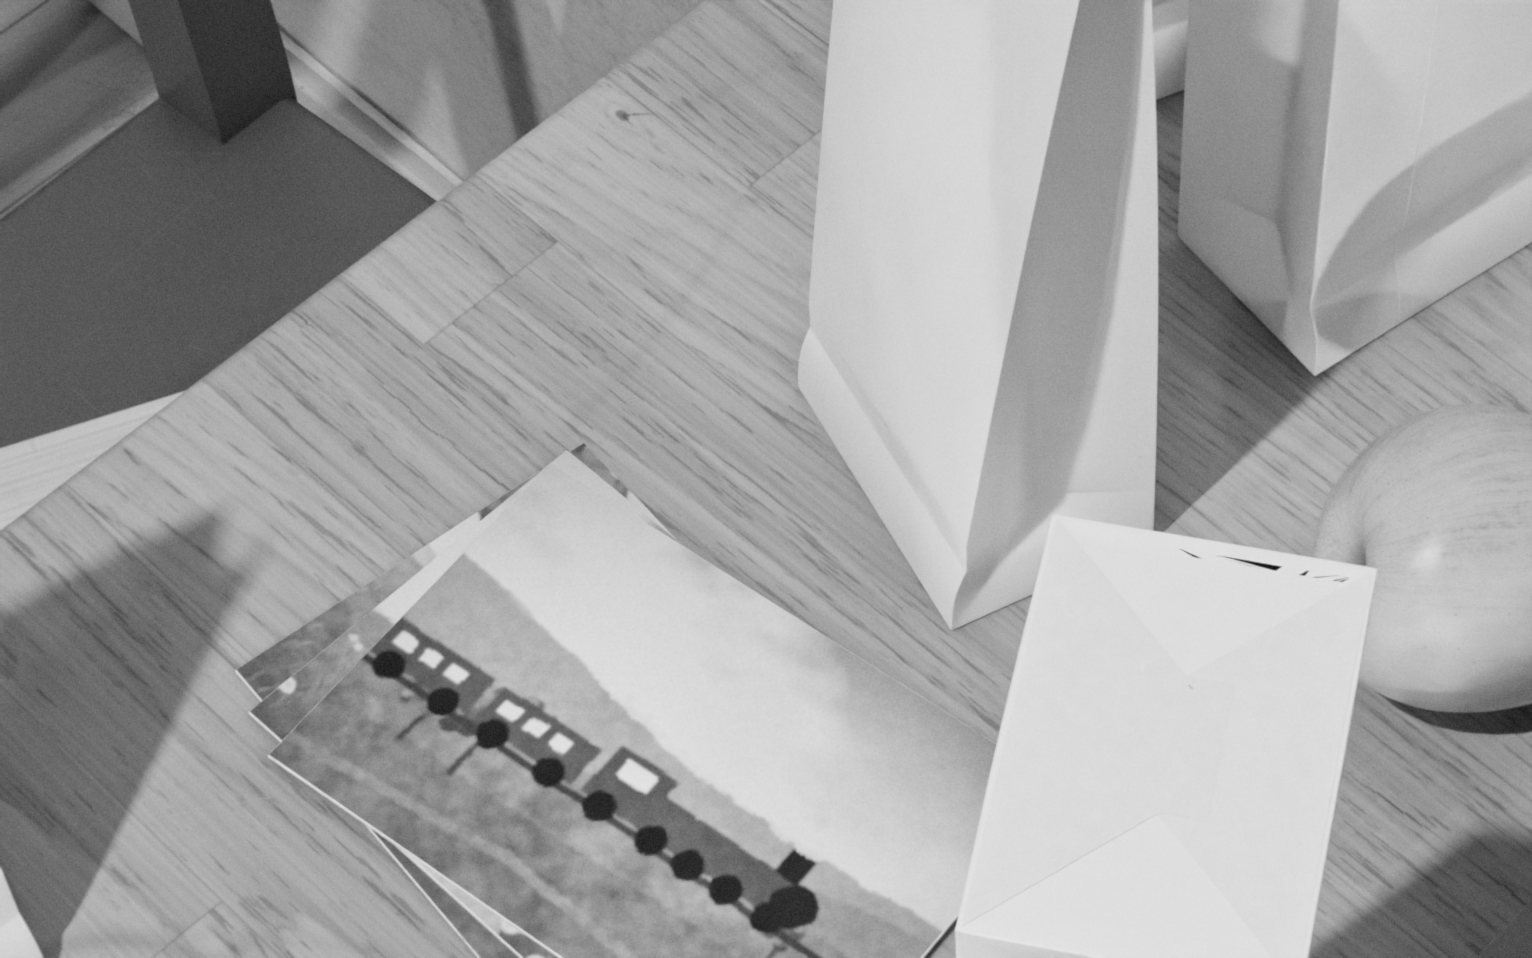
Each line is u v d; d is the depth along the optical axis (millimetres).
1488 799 923
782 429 991
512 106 1783
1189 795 646
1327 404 987
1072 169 862
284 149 1419
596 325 1011
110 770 944
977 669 949
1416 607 884
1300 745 651
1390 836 919
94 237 1400
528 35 1724
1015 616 957
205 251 1395
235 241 1397
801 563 968
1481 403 986
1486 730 934
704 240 1025
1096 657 662
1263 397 989
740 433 990
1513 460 891
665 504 980
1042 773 650
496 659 952
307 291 1383
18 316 1382
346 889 923
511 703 945
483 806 930
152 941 918
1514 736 932
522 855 922
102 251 1397
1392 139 941
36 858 932
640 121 1048
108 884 927
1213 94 970
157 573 975
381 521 981
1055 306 899
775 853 919
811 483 981
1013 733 654
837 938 906
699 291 1016
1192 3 949
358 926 918
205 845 932
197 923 920
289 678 954
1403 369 992
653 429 992
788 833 922
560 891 916
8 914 895
